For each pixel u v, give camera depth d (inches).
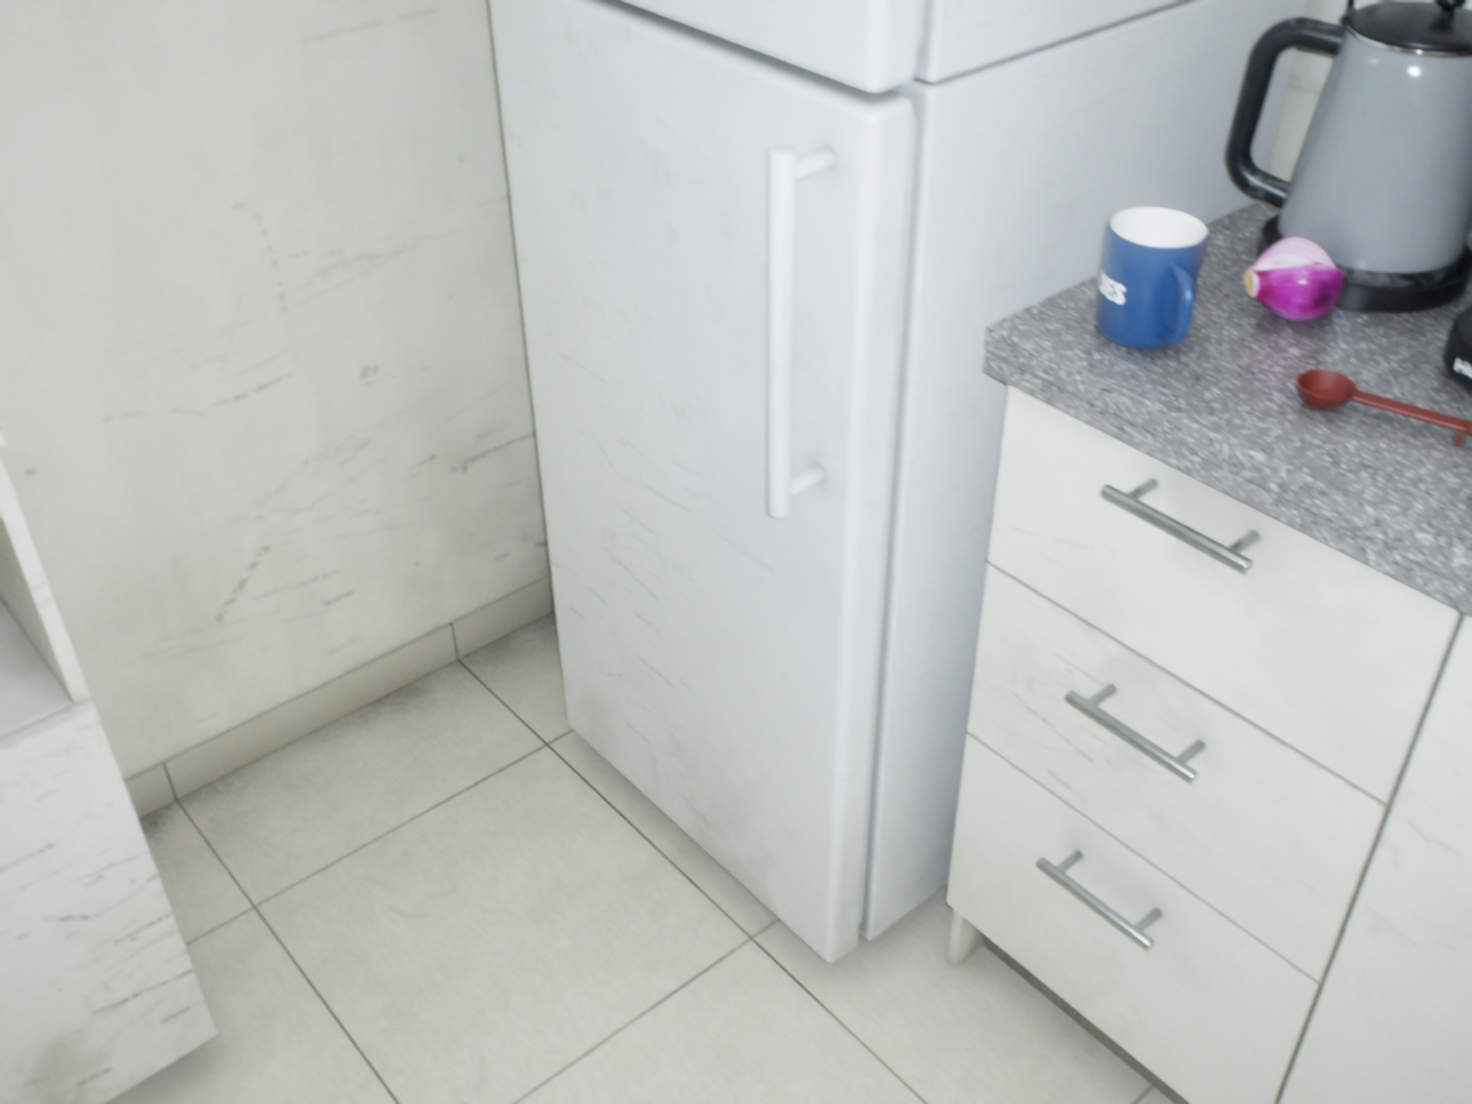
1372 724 43.84
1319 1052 51.36
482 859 75.23
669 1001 68.20
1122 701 51.99
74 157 60.10
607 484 65.46
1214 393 44.84
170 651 74.39
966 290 50.13
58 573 68.30
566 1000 68.29
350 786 79.47
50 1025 58.00
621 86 52.36
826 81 45.09
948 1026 66.97
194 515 71.63
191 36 60.93
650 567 65.45
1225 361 46.41
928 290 48.74
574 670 76.75
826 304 48.30
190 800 78.74
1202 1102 57.72
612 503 65.82
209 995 68.70
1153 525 47.47
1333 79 47.72
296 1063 65.74
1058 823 57.71
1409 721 42.75
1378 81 45.98
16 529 48.19
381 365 74.74
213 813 77.97
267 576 76.18
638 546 65.54
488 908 72.68
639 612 68.11
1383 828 45.76
